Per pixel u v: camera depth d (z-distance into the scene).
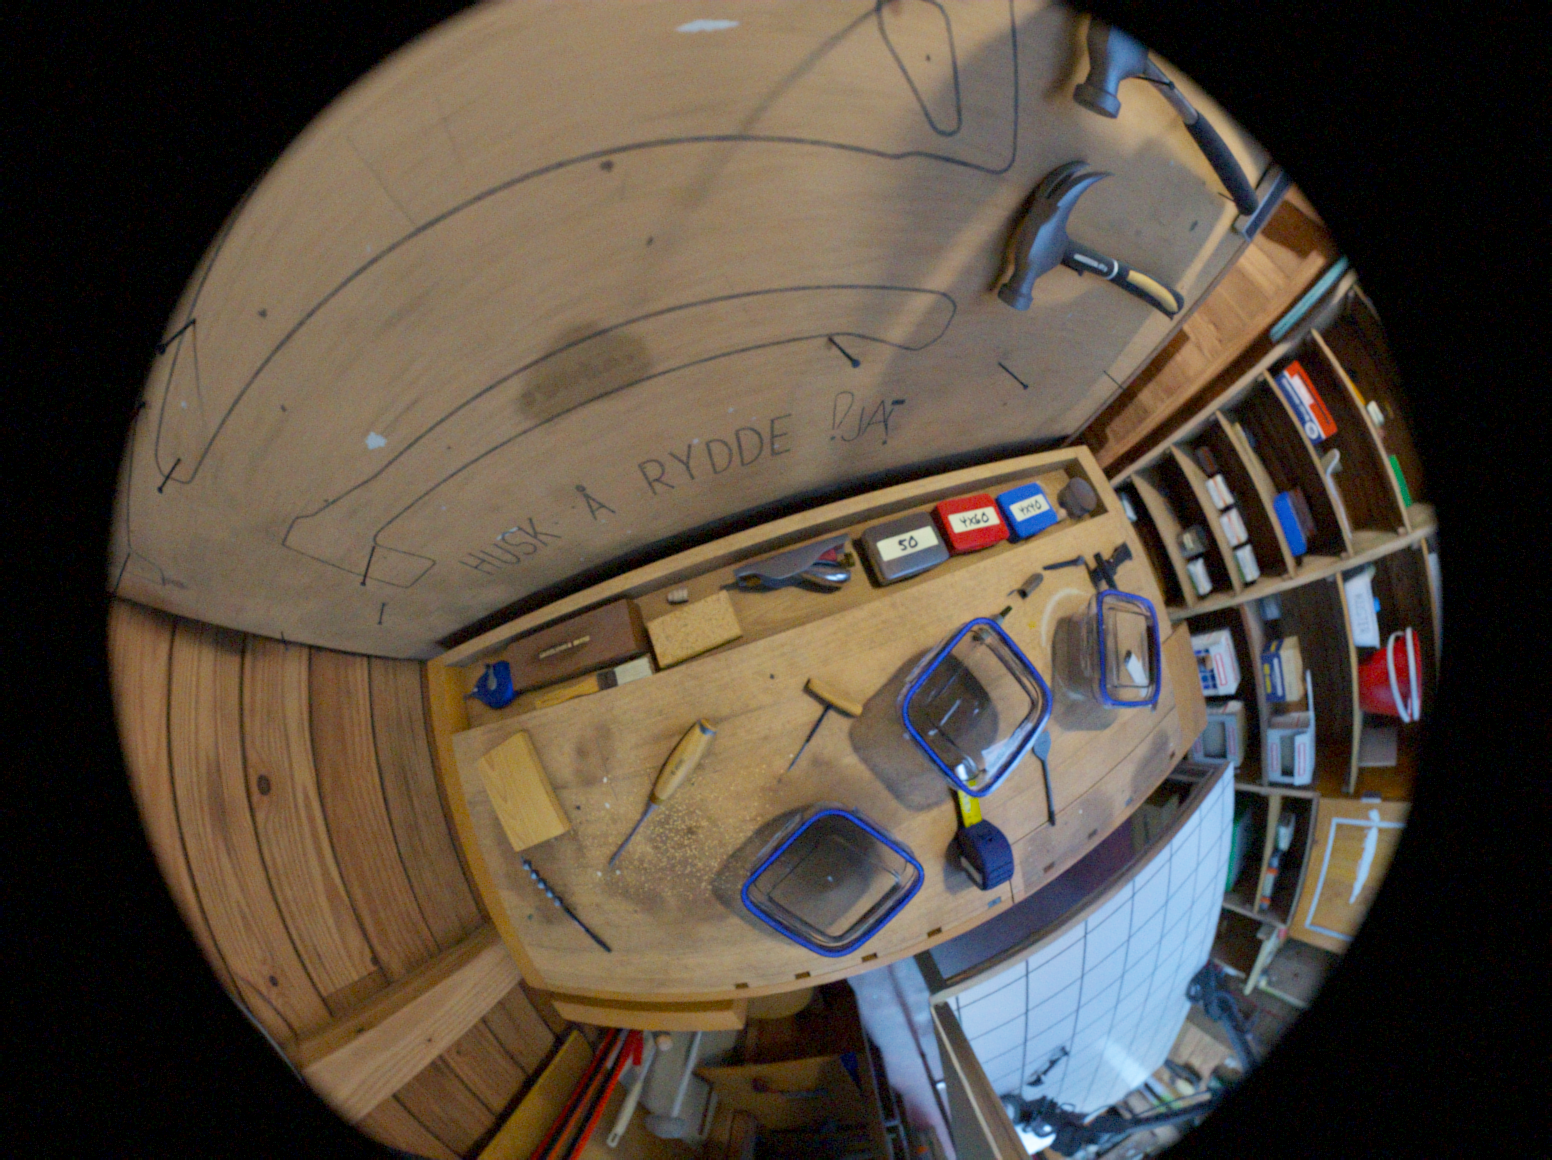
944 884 0.299
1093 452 1.094
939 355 0.238
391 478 0.146
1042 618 0.369
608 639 0.392
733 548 0.411
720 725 0.363
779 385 0.241
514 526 0.275
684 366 0.195
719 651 0.428
